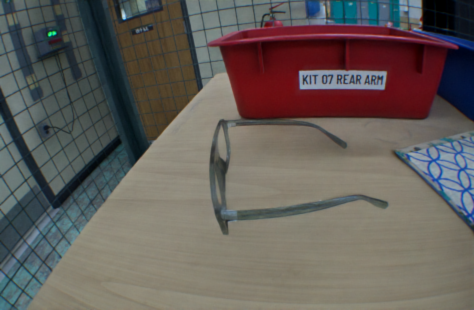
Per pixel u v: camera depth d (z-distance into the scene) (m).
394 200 0.174
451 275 0.103
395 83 0.255
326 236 0.164
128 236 0.201
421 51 0.210
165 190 0.248
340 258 0.146
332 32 0.421
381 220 0.162
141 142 0.932
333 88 0.288
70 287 0.160
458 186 0.156
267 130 0.319
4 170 1.374
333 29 0.418
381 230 0.154
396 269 0.125
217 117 0.386
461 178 0.162
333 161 0.237
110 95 0.791
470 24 0.380
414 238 0.139
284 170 0.240
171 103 2.215
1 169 1.349
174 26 1.782
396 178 0.195
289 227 0.179
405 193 0.177
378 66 0.250
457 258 0.110
